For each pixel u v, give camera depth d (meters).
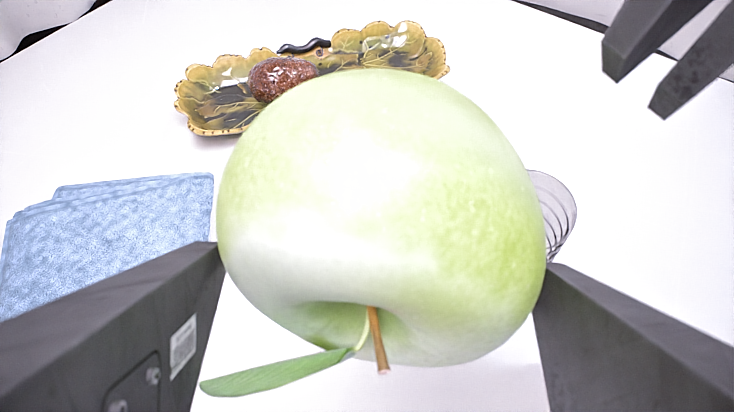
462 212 0.085
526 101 0.612
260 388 0.106
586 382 0.091
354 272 0.085
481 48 0.677
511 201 0.093
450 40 0.686
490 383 0.400
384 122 0.087
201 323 0.107
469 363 0.410
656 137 0.581
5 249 0.451
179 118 0.576
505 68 0.651
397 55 0.643
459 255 0.085
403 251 0.083
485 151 0.094
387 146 0.084
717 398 0.058
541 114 0.599
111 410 0.067
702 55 0.086
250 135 0.096
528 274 0.096
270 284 0.095
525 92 0.623
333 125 0.086
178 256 0.103
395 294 0.088
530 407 0.389
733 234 0.498
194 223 0.464
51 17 0.671
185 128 0.566
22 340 0.058
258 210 0.087
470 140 0.092
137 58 0.642
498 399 0.392
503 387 0.398
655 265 0.473
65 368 0.056
